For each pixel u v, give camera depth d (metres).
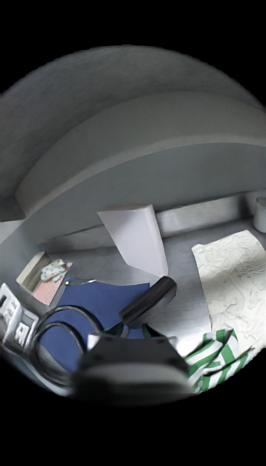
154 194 0.327
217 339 0.076
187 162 0.253
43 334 0.162
